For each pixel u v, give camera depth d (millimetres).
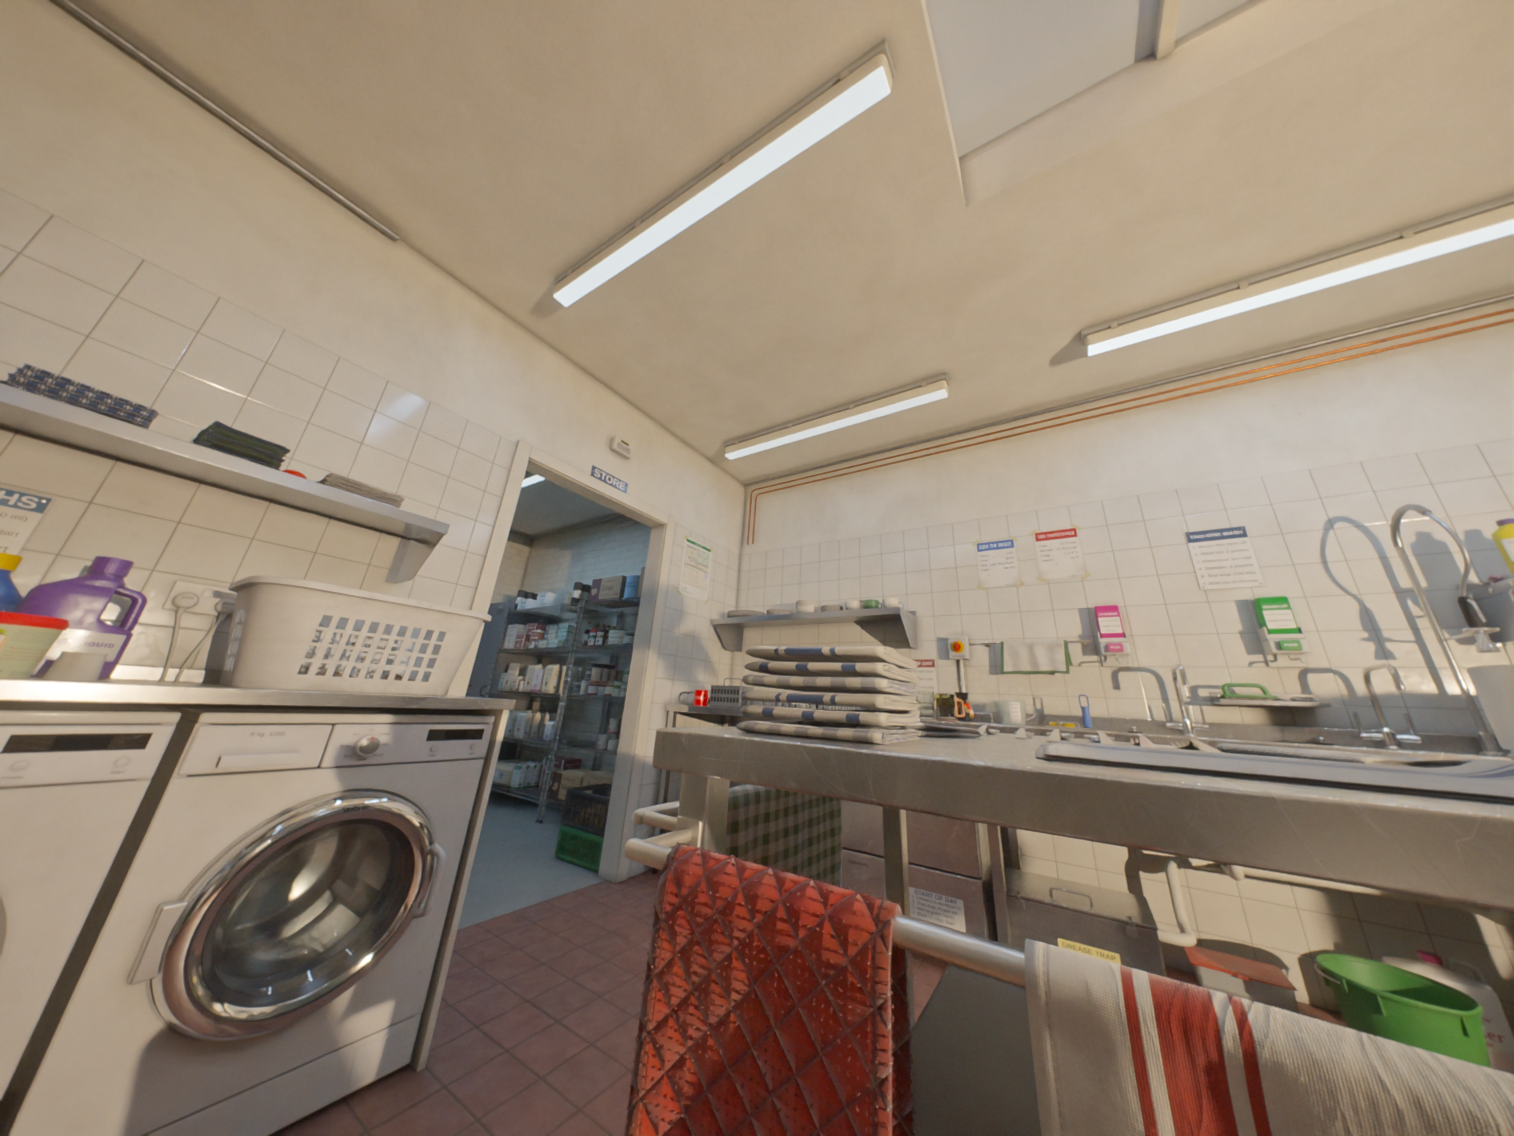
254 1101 915
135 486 1254
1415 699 1688
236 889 912
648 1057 311
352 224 1768
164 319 1340
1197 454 2278
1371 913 1592
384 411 1768
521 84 1393
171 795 883
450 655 1406
